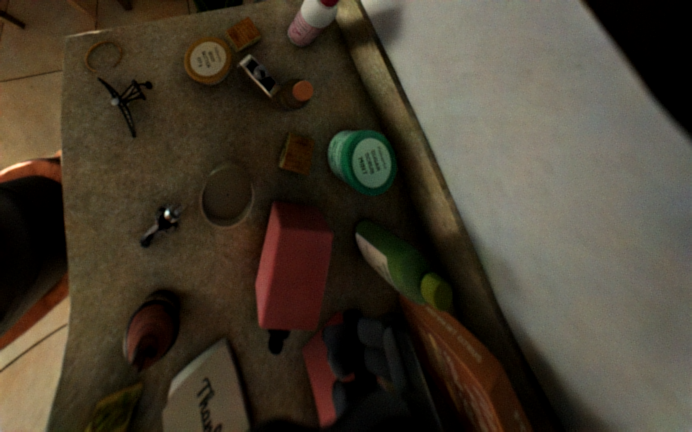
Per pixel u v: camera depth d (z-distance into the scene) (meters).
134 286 0.235
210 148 0.350
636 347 0.151
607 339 0.162
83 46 0.369
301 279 0.233
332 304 0.277
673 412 0.147
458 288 0.289
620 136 0.145
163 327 0.195
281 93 0.423
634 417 0.163
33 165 0.505
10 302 0.297
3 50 0.965
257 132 0.380
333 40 0.509
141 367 0.172
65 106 0.318
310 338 0.248
